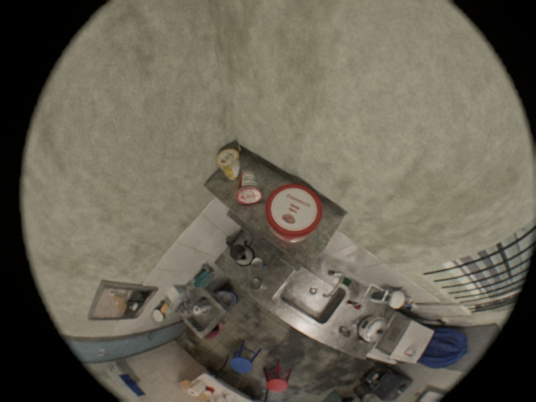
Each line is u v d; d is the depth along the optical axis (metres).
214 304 1.080
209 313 1.127
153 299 0.667
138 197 0.396
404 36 0.096
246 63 0.322
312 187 0.584
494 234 0.115
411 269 0.496
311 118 0.357
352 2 0.093
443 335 0.453
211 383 0.668
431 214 0.284
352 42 0.161
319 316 1.118
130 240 0.418
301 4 0.135
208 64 0.344
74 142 0.126
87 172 0.194
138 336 0.551
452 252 0.274
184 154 0.490
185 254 0.794
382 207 0.408
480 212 0.151
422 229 0.336
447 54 0.063
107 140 0.221
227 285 1.852
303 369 1.240
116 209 0.327
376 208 0.429
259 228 0.553
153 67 0.221
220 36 0.271
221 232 1.045
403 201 0.335
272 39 0.231
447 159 0.181
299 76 0.281
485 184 0.120
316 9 0.134
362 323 0.895
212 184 0.639
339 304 1.034
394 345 0.634
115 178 0.291
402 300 0.629
